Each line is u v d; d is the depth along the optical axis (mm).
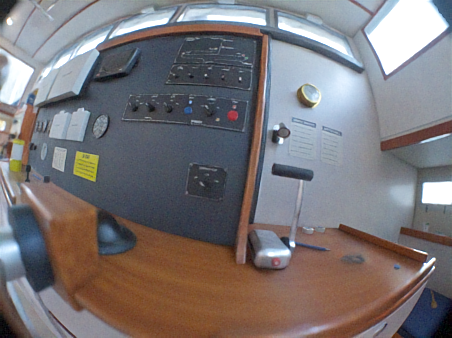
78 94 392
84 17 575
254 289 191
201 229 367
